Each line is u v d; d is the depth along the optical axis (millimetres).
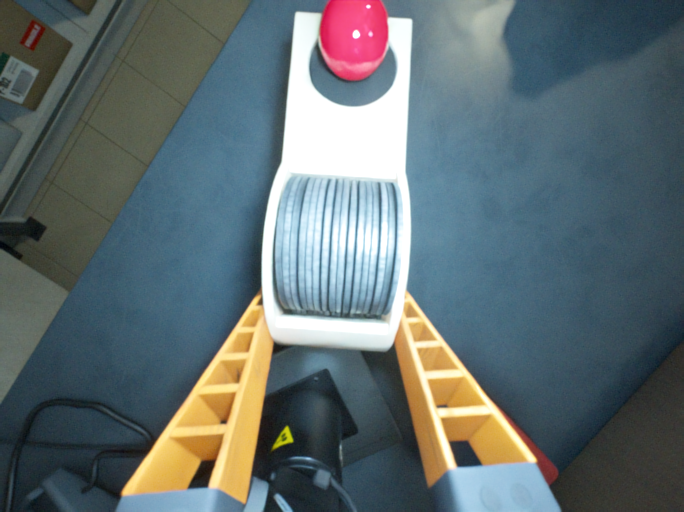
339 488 172
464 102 238
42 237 1078
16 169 920
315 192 86
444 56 232
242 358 88
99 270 250
